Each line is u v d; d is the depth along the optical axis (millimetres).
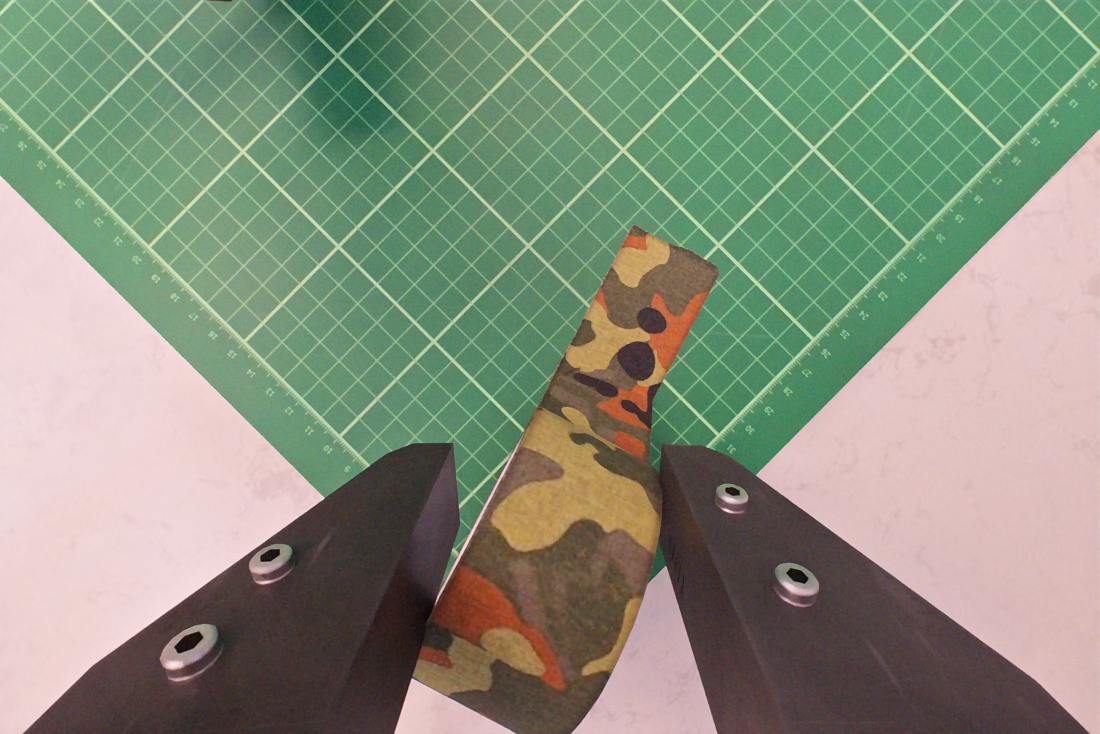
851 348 160
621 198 160
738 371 160
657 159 160
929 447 163
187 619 62
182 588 163
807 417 160
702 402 160
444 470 100
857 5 160
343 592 66
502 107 160
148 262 160
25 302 163
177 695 52
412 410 160
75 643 164
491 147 160
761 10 160
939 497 163
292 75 160
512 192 160
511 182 160
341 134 160
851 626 61
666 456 103
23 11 160
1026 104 160
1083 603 163
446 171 160
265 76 160
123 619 164
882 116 160
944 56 160
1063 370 163
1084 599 163
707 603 75
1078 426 163
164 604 164
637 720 163
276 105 160
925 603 64
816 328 160
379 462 100
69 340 163
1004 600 163
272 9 160
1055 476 163
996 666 56
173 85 160
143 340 163
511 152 160
